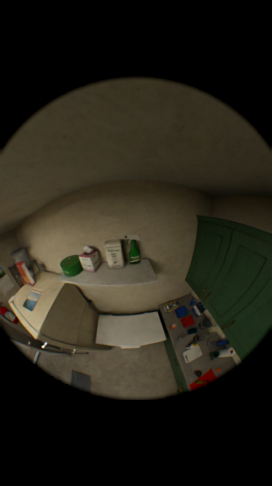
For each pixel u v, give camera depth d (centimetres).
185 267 79.0
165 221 60.5
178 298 100.3
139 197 53.2
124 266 58.2
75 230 53.8
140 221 58.4
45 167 7.7
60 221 49.1
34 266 55.2
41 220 43.4
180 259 73.9
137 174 39.1
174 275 80.1
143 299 88.0
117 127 6.0
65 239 54.4
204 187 43.0
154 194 53.5
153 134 9.0
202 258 57.7
